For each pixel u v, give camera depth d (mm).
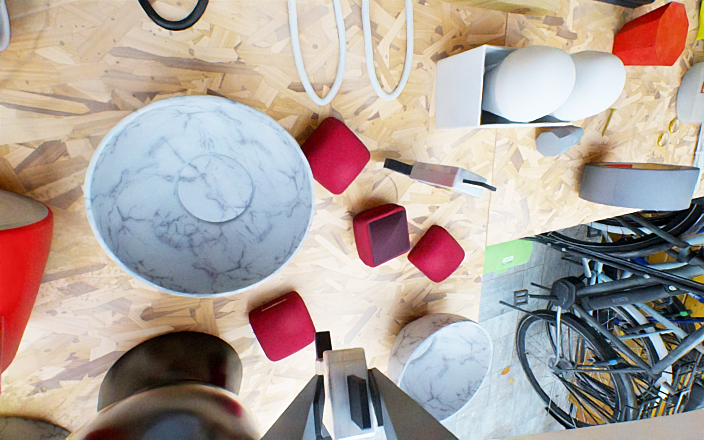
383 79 280
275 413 324
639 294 1350
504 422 2381
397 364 301
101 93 203
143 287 243
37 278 178
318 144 241
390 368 313
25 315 183
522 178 387
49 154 201
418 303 368
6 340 174
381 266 332
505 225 396
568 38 359
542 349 2340
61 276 220
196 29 215
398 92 283
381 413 103
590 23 367
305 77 247
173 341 251
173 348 245
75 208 213
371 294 336
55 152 202
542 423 2639
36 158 199
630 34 368
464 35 302
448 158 332
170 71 215
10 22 179
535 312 1951
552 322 1792
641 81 435
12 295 163
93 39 195
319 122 266
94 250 224
